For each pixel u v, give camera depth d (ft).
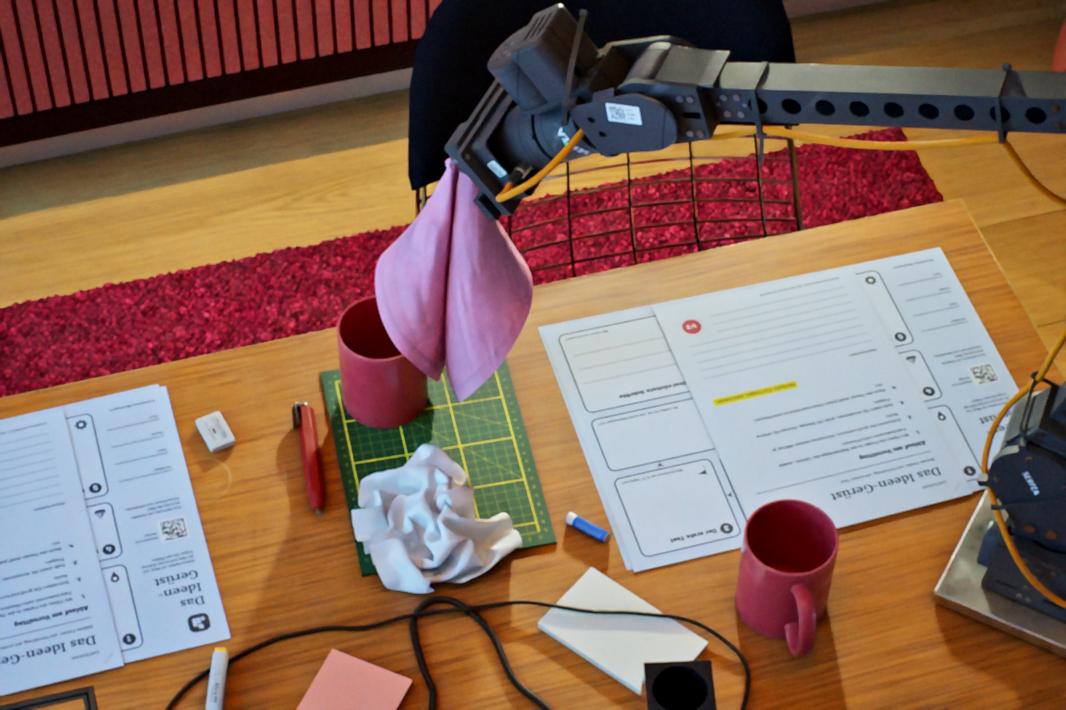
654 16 7.692
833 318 6.942
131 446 6.550
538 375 6.771
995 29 11.699
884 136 11.026
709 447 6.589
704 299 6.987
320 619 6.153
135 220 10.617
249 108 11.058
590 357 6.819
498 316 6.336
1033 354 6.864
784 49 7.778
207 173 10.842
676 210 10.638
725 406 6.693
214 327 10.093
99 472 6.481
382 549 6.177
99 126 10.340
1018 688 6.032
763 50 7.775
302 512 6.403
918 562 6.319
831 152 10.945
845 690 6.024
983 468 5.958
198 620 6.137
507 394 6.706
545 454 6.565
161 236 10.547
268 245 10.518
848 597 6.234
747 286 7.036
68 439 6.558
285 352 6.816
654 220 10.612
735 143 11.050
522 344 6.855
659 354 6.833
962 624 6.175
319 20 10.263
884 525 6.407
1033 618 6.126
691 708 5.814
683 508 6.434
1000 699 6.007
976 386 6.768
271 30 10.221
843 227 7.223
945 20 11.735
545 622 6.136
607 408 6.684
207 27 10.091
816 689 6.025
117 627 6.113
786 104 5.406
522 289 6.359
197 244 10.515
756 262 7.109
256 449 6.557
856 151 10.965
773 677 6.050
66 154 10.921
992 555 6.086
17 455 6.513
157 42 10.067
